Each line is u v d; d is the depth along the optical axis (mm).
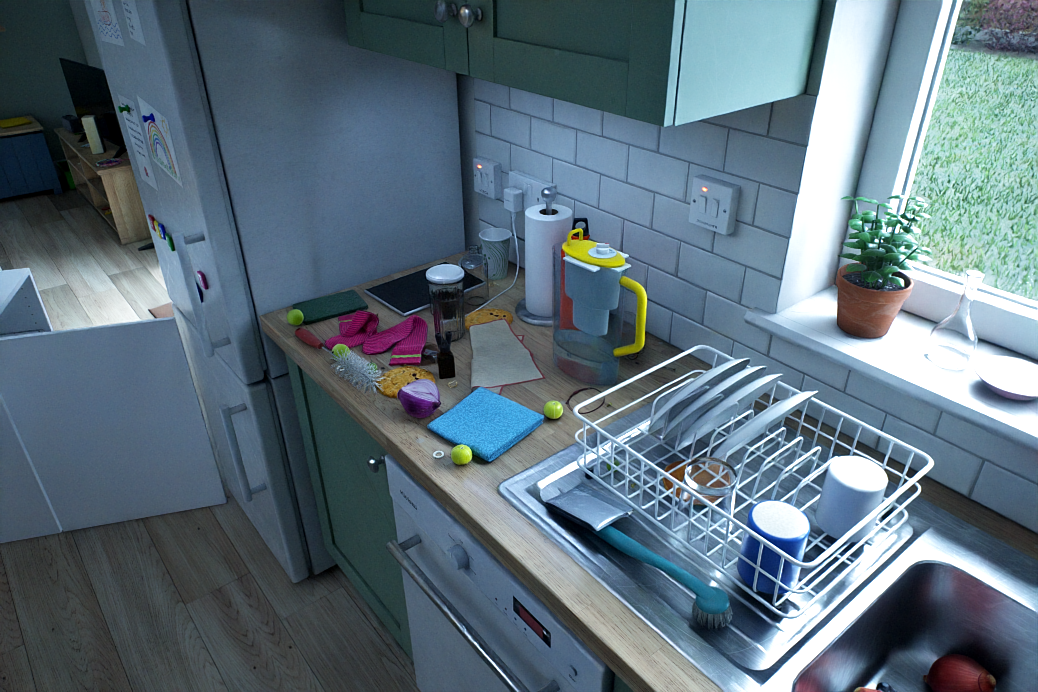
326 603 2107
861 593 983
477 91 1775
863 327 1222
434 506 1280
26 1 4961
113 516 2376
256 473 1998
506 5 1132
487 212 1913
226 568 2222
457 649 1444
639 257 1528
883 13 1140
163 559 2255
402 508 1425
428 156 1817
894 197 1137
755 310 1323
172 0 1343
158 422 2250
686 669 891
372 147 1712
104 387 2149
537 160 1683
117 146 4543
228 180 1538
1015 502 1082
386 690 1872
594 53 1023
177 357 2161
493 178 1799
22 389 2090
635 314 1596
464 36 1227
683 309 1480
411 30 1345
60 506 2308
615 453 1248
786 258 1256
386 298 1722
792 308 1328
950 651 1062
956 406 1075
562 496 1125
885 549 1058
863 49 1145
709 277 1398
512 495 1150
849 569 993
